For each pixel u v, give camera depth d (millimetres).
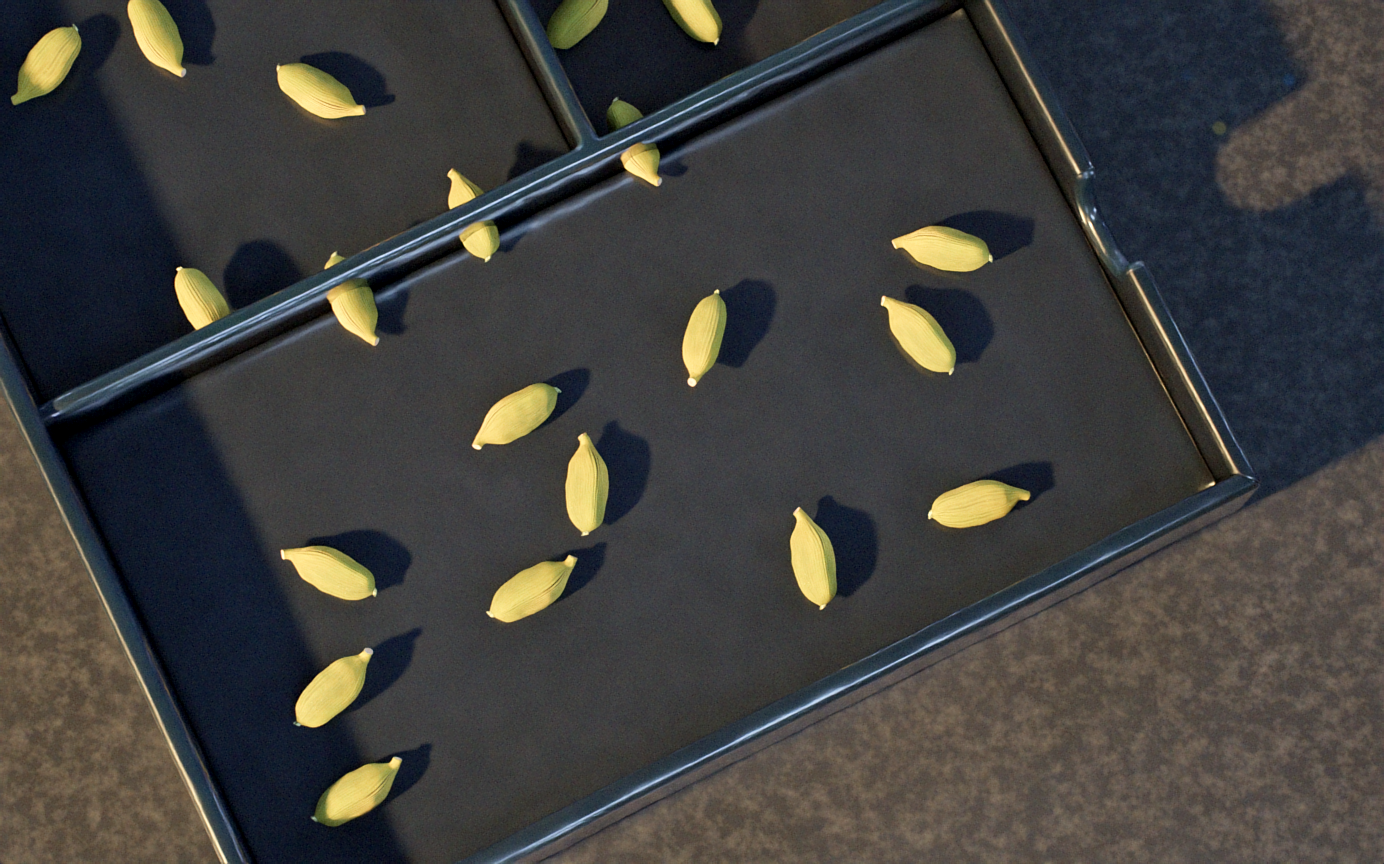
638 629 647
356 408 656
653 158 660
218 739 644
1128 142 677
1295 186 675
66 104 674
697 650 647
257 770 643
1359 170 675
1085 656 657
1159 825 651
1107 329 658
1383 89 679
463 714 645
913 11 657
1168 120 678
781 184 663
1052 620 659
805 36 676
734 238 661
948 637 630
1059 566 633
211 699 645
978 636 645
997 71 667
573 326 658
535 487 652
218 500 653
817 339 658
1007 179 663
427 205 670
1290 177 675
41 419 639
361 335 655
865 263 660
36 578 661
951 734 655
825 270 660
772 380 656
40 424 639
